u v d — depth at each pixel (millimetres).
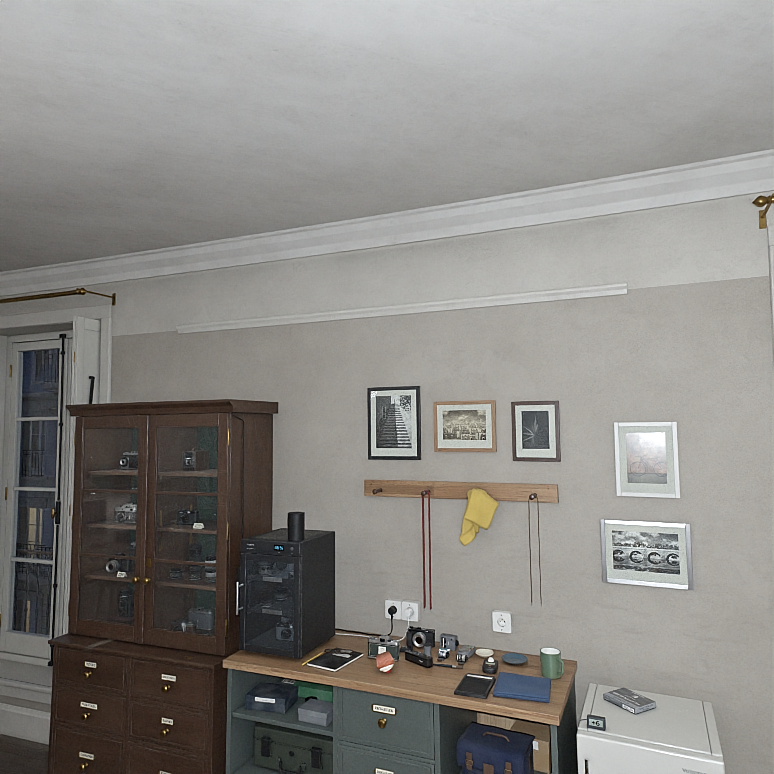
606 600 2634
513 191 2764
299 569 2693
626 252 2685
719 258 2546
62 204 2888
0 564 4400
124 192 2743
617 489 2627
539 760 2548
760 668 2411
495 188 2726
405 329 3067
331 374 3216
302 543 2722
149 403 3140
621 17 1620
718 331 2530
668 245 2622
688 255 2590
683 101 2037
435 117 2104
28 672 4072
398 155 2388
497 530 2830
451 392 2955
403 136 2236
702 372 2544
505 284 2884
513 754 2305
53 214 3019
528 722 2698
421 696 2356
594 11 1594
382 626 3022
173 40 1691
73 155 2382
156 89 1927
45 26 1641
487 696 2316
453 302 2956
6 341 4519
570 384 2742
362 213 3018
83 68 1822
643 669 2566
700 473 2525
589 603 2659
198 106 2025
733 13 1620
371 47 1722
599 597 2645
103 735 3063
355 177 2590
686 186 2564
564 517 2719
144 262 3669
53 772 3166
